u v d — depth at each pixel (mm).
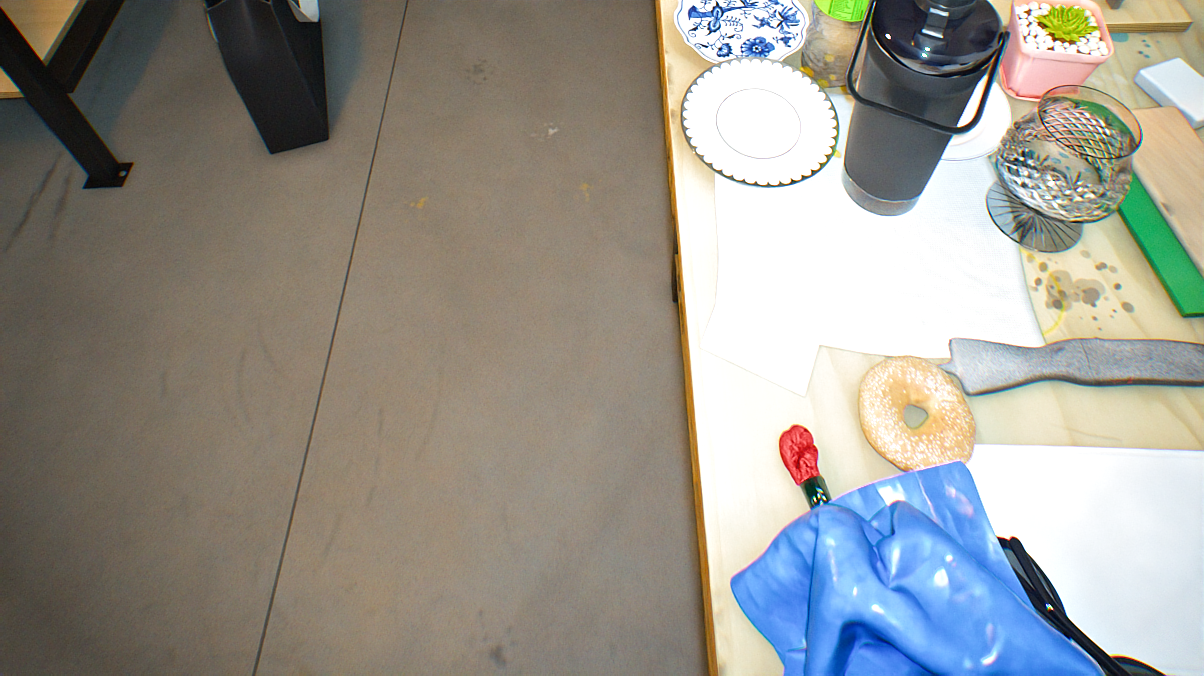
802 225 820
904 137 727
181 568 1401
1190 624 613
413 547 1403
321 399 1563
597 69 2077
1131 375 711
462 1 2255
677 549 1389
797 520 596
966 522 621
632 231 1771
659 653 1304
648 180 1854
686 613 1335
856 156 790
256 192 1867
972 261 792
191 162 1927
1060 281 779
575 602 1347
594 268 1716
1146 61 951
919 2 687
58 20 1824
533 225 1787
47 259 1779
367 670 1304
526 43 2144
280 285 1716
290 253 1763
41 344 1659
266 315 1675
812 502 649
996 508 657
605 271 1711
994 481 669
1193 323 753
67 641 1350
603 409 1533
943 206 831
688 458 1476
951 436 665
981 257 794
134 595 1382
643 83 2043
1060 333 747
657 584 1359
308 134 1920
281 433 1527
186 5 2275
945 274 784
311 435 1523
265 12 1681
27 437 1547
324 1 2270
